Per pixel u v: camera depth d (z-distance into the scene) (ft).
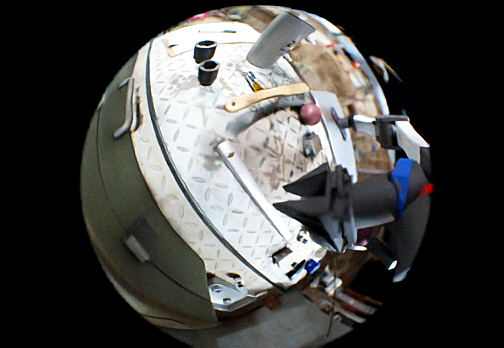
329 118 1.245
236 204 0.667
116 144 0.176
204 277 0.427
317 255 1.203
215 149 0.577
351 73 2.056
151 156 0.414
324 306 2.472
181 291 0.202
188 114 0.477
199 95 0.479
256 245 0.768
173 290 0.173
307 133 0.880
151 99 0.400
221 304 0.653
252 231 0.738
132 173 0.295
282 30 0.176
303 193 0.530
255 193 0.591
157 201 0.451
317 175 0.428
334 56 1.830
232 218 0.664
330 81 3.092
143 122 0.345
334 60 1.874
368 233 0.337
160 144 0.457
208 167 0.572
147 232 0.230
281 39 0.263
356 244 0.381
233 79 0.545
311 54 2.408
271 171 0.749
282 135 0.761
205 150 0.554
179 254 0.388
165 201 0.475
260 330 0.520
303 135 0.858
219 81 0.508
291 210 0.437
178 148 0.485
